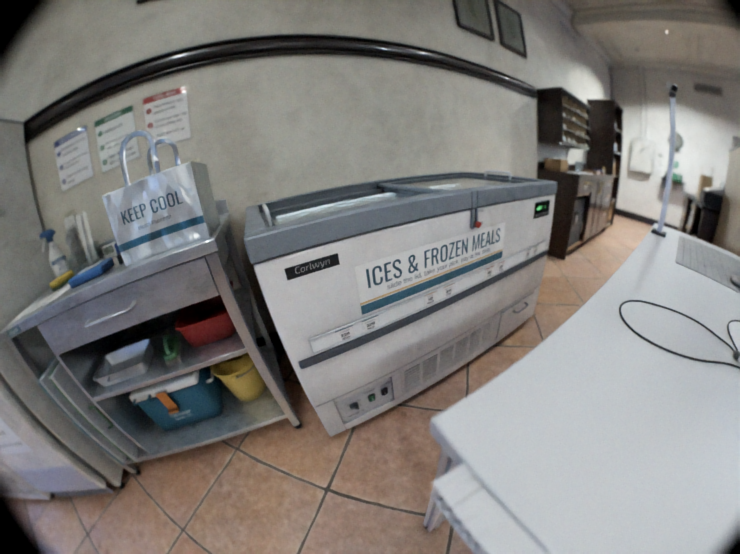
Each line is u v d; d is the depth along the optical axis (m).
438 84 1.239
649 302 0.267
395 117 1.209
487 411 0.192
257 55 0.746
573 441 0.143
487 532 0.102
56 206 0.477
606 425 0.143
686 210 1.534
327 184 1.183
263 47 0.735
